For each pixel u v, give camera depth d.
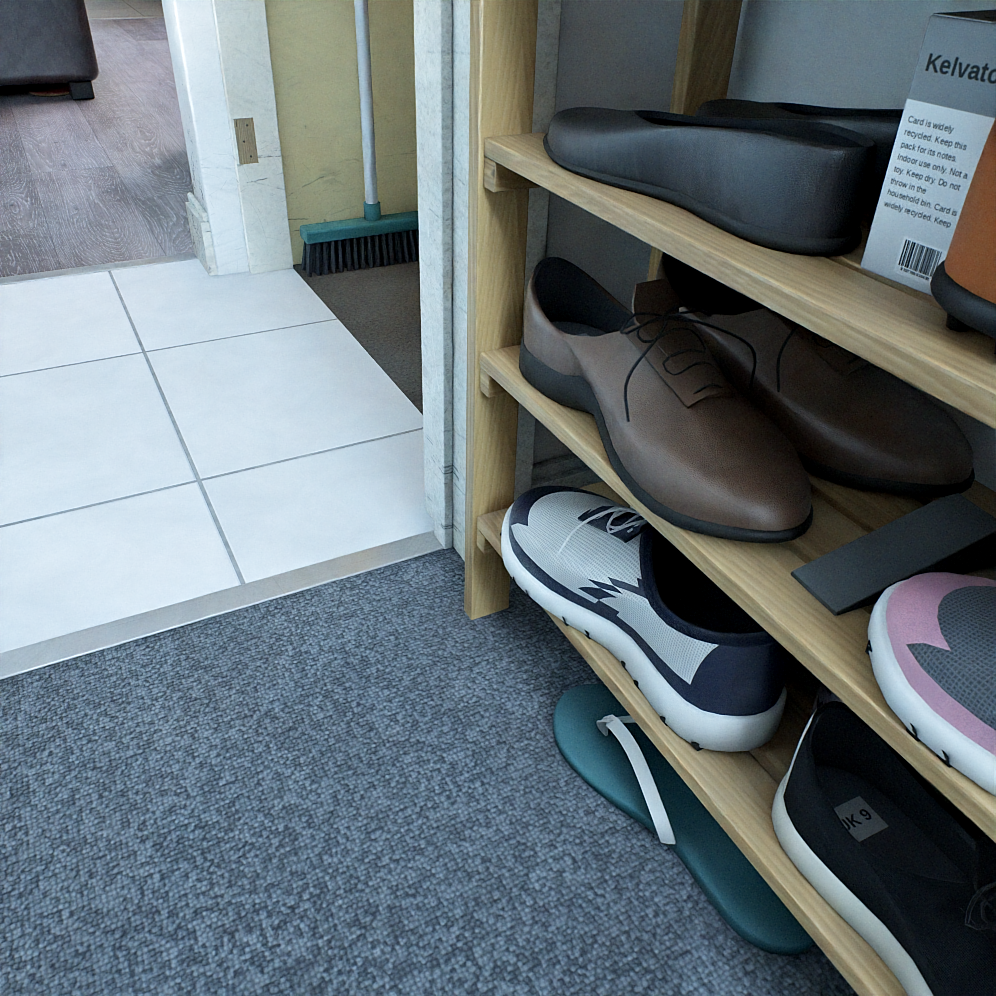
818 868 0.515
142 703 0.799
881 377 0.589
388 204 1.736
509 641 0.879
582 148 0.540
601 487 0.870
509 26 0.596
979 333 0.370
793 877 0.532
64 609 0.897
